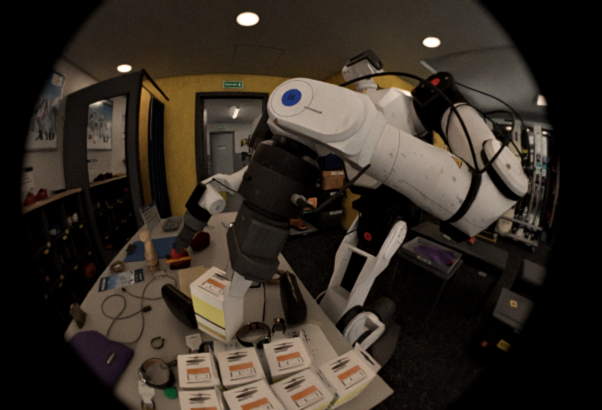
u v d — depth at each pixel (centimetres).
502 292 48.7
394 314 104.8
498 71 100.1
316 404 11.9
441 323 80.6
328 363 18.6
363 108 15.3
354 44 158.2
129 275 46.8
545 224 111.0
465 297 93.9
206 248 75.8
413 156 14.9
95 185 111.0
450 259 88.4
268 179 19.3
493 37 47.3
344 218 275.3
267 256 20.6
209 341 30.6
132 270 50.5
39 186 50.0
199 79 223.8
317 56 197.0
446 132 23.7
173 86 210.7
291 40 159.8
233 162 732.1
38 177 48.2
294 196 19.5
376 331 65.8
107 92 99.3
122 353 16.8
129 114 116.6
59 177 81.9
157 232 87.7
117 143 115.9
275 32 143.0
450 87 23.0
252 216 20.5
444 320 82.0
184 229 55.7
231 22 117.4
